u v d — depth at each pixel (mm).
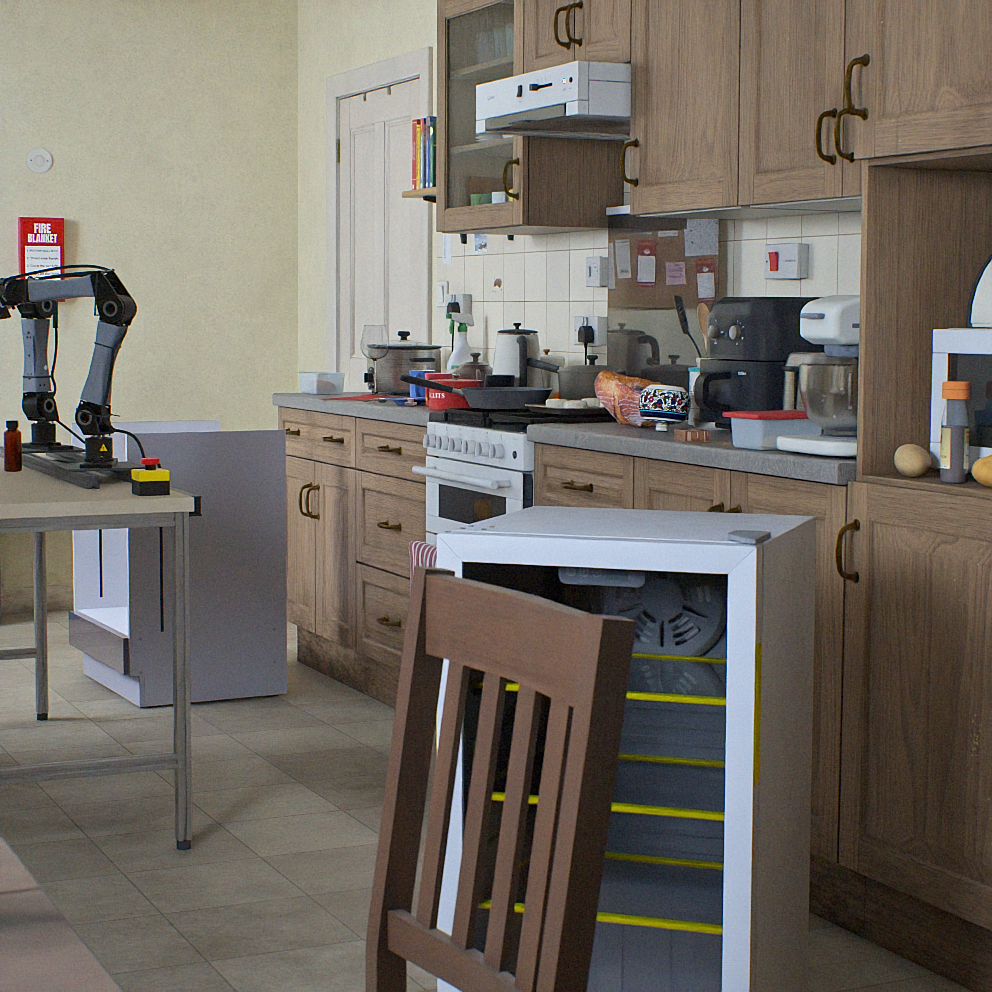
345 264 7482
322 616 6149
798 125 4125
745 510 3885
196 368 7825
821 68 4049
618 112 4768
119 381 7695
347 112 7409
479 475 4962
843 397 3673
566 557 2803
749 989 2763
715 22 4411
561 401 4965
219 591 5856
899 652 3444
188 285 7781
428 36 6685
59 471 4645
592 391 5207
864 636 3537
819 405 3706
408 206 6931
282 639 5965
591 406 5003
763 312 4238
